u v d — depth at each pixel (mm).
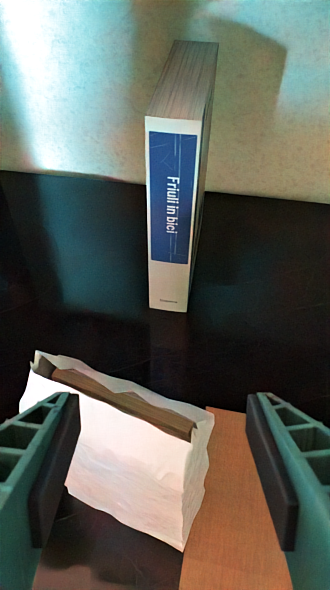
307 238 533
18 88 548
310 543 60
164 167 330
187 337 437
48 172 637
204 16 453
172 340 435
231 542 315
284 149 548
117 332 442
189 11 452
